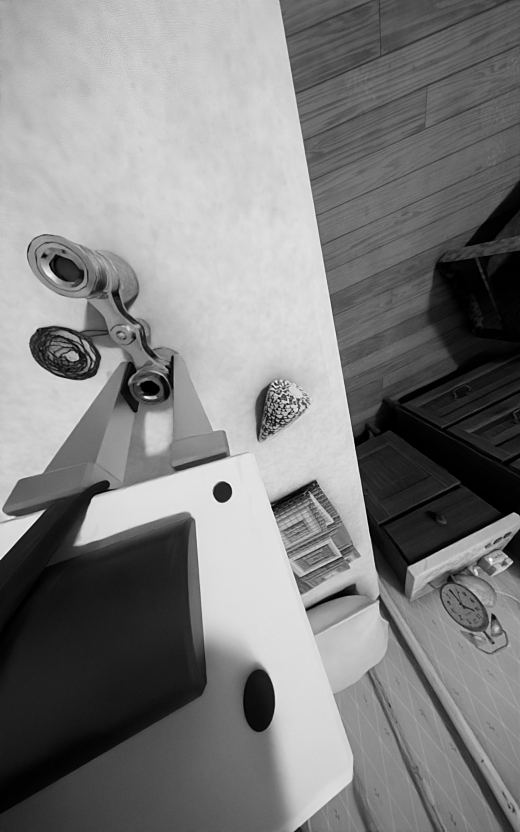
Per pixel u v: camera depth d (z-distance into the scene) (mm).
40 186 101
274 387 167
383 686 669
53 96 90
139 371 108
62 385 144
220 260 133
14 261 110
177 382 112
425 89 572
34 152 96
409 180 668
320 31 478
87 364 142
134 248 120
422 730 590
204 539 52
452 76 574
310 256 148
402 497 790
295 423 219
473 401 869
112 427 92
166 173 108
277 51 102
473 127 643
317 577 401
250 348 166
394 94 561
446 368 1155
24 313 121
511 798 467
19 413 146
